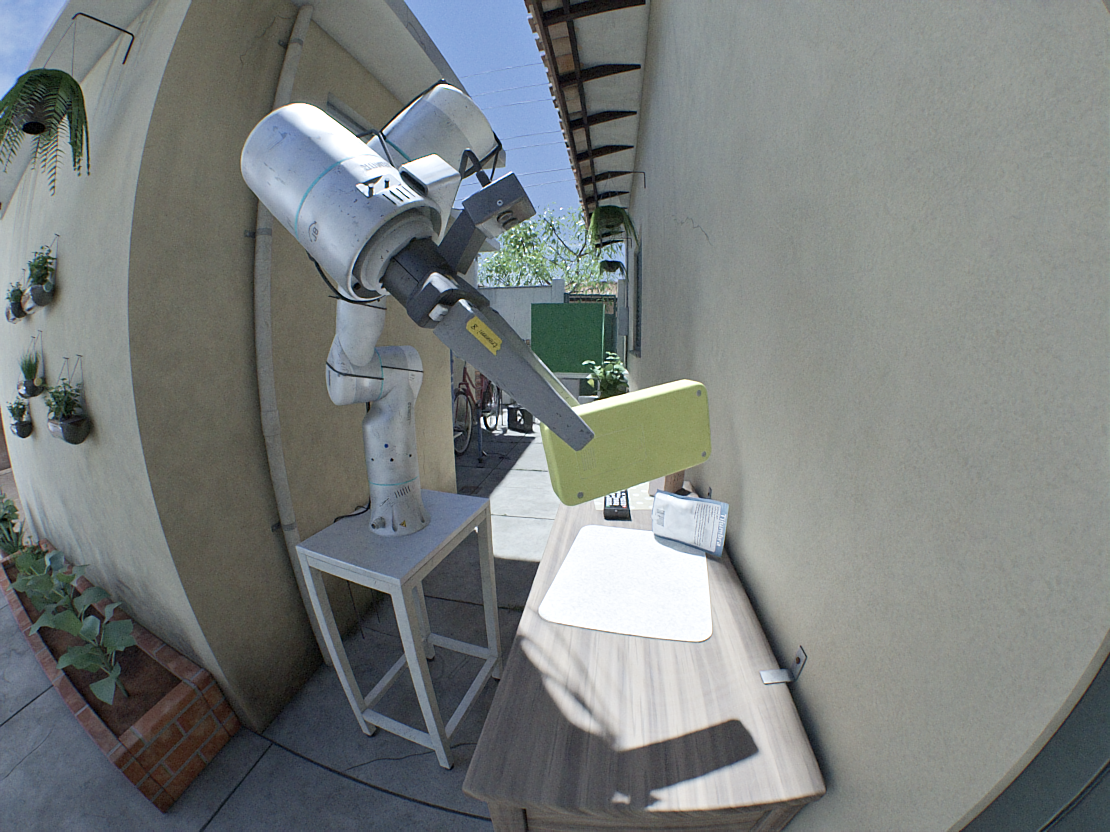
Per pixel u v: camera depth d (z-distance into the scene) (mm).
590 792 239
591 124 2417
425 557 772
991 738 86
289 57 707
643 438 294
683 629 440
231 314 842
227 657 777
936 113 130
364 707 904
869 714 201
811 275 366
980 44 67
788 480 436
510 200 237
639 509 806
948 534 169
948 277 165
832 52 213
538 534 2354
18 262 634
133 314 539
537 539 2292
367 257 244
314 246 241
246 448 939
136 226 491
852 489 294
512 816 260
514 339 298
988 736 88
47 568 685
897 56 139
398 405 822
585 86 2035
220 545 824
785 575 414
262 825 524
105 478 667
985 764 81
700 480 916
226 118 630
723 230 695
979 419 149
